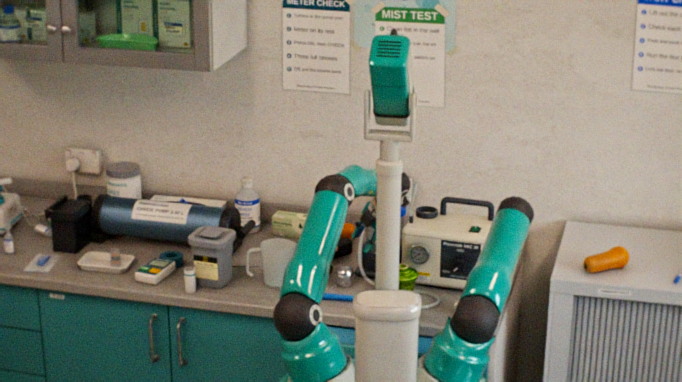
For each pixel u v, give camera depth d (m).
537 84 3.777
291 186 4.078
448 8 3.768
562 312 3.502
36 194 4.300
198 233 3.657
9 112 4.244
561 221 3.896
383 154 2.824
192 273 3.607
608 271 3.523
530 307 4.012
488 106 3.836
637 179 3.794
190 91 4.057
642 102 3.716
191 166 4.142
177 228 3.869
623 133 3.760
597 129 3.776
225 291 3.637
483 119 3.853
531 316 4.021
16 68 4.184
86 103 4.162
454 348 2.936
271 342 3.605
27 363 3.841
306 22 3.888
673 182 3.769
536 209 3.903
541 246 3.938
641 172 3.784
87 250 3.900
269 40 3.938
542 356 4.056
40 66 4.160
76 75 4.138
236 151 4.085
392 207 2.855
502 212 3.139
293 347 2.953
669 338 3.479
